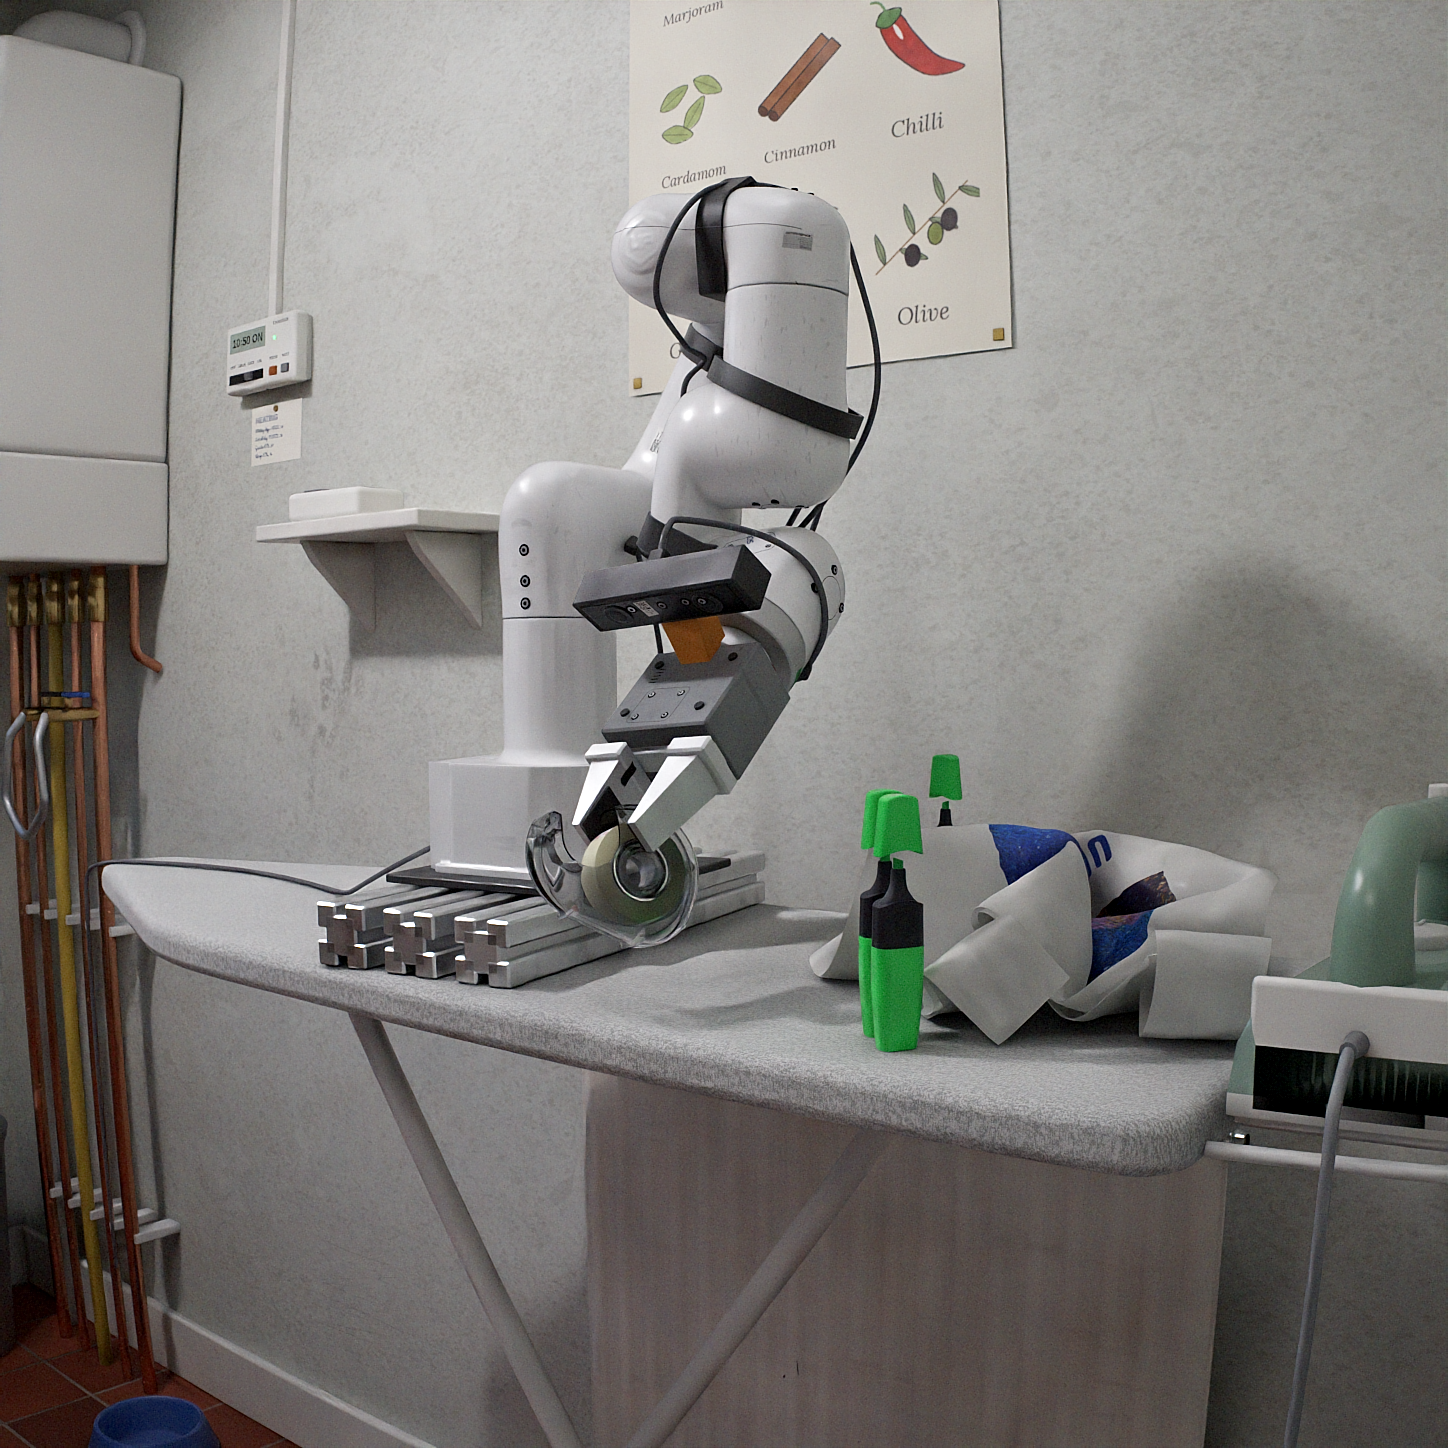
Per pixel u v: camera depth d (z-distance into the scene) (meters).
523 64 1.583
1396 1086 0.599
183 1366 2.095
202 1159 2.043
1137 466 1.184
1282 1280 1.123
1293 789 1.116
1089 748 1.220
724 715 0.866
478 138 1.628
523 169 1.586
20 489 1.835
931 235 1.286
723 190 0.957
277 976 0.988
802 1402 1.333
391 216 1.720
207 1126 2.029
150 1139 2.130
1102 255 1.192
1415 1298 1.055
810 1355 1.328
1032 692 1.250
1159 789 1.184
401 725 1.730
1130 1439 1.132
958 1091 0.683
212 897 1.221
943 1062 0.727
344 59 1.774
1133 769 1.197
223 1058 1.992
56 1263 2.198
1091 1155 0.637
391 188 1.720
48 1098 2.242
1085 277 1.203
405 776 1.729
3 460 1.813
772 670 0.904
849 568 1.355
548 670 1.039
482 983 0.912
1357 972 0.612
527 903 0.960
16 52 1.778
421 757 1.711
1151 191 1.162
